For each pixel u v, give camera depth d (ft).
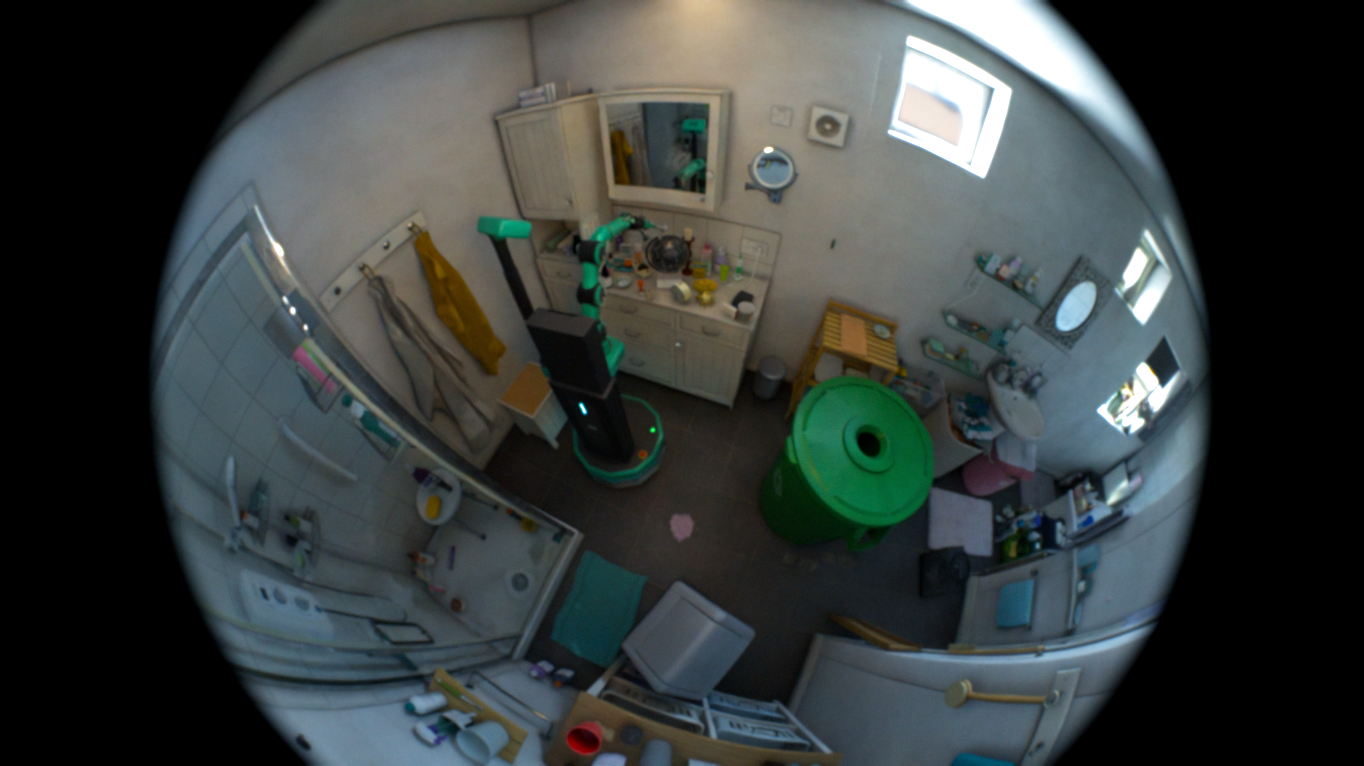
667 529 5.781
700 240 5.693
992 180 2.483
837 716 2.375
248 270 0.956
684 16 2.444
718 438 6.932
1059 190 1.725
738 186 4.589
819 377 5.852
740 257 5.400
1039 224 2.371
